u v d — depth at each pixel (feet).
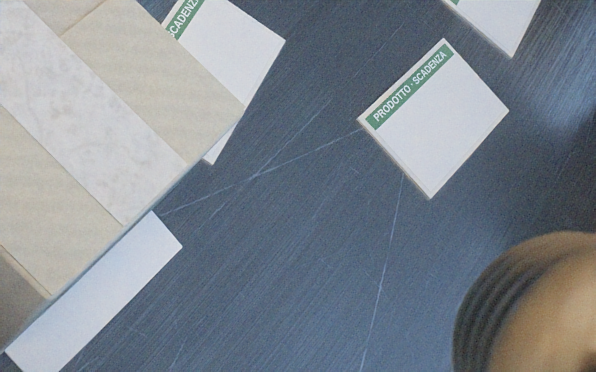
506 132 1.363
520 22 1.478
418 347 1.141
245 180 1.179
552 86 1.443
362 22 1.369
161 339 1.040
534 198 1.321
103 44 0.848
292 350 1.085
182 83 0.856
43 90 0.804
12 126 0.779
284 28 1.315
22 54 0.813
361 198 1.223
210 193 1.153
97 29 0.853
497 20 1.461
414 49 1.378
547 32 1.497
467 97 1.363
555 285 0.212
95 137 0.799
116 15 0.867
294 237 1.162
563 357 0.206
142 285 0.998
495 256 1.249
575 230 1.319
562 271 0.213
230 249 1.125
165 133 0.825
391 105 1.307
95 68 0.833
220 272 1.106
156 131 0.823
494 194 1.300
